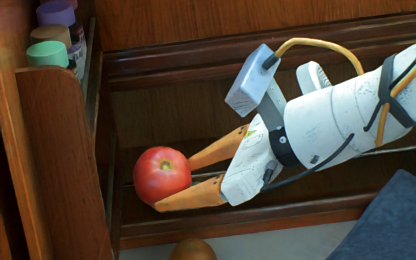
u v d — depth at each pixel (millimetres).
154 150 1295
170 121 1977
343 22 1612
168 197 1267
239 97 1166
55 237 1326
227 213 1706
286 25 1615
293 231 1729
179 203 1251
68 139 1274
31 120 1263
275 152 1213
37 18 1394
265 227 1733
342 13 1611
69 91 1250
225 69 1607
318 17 1612
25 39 1334
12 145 1196
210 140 1981
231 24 1611
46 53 1268
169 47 1605
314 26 1613
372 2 1605
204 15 1604
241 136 1288
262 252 1691
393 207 1705
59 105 1256
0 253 1263
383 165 1838
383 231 1692
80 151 1281
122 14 1599
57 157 1283
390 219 1706
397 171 1685
